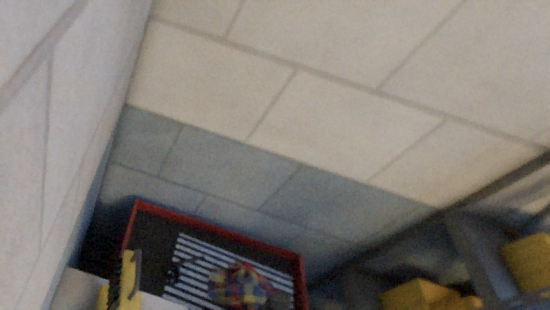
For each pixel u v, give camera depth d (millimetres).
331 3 602
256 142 863
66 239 563
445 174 797
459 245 809
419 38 608
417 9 578
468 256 782
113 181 1121
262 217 1070
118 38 370
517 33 568
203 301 970
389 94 693
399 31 608
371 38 627
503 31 571
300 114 776
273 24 650
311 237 1083
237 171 953
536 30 559
